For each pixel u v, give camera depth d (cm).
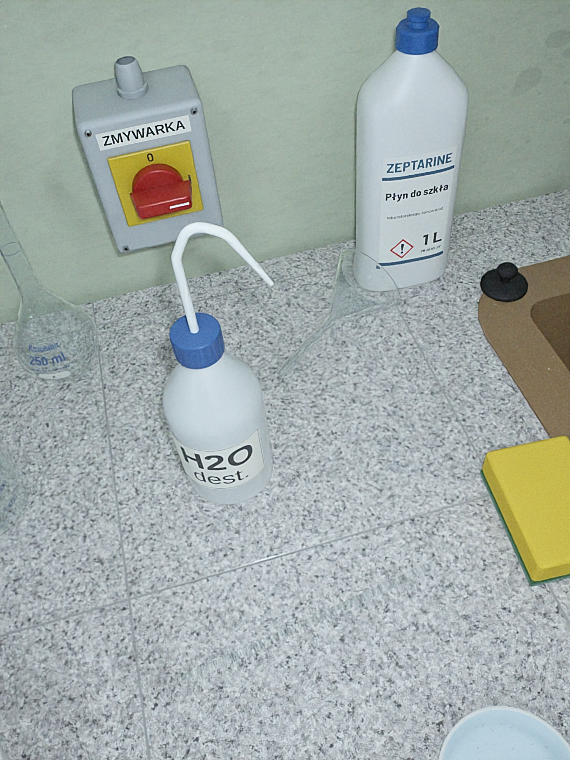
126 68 51.3
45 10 50.7
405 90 52.9
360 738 43.2
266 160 65.5
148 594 50.4
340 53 59.4
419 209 61.4
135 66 51.5
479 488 53.9
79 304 72.6
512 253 71.3
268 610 48.9
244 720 44.3
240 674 46.2
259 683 45.8
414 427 58.2
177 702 45.4
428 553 50.8
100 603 50.2
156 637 48.3
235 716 44.5
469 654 45.9
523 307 65.4
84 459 58.6
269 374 63.2
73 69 54.4
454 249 72.4
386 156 56.7
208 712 44.8
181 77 54.5
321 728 43.7
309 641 47.3
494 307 65.7
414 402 59.8
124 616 49.4
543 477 50.3
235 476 51.1
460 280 69.3
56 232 65.3
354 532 52.3
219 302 69.9
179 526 53.8
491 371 61.4
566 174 77.3
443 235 64.7
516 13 61.0
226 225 70.0
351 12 57.0
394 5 57.5
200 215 59.9
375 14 57.7
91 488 56.7
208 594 50.0
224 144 63.1
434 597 48.6
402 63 52.6
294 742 43.3
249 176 66.4
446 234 65.0
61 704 45.8
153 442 59.2
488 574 49.4
